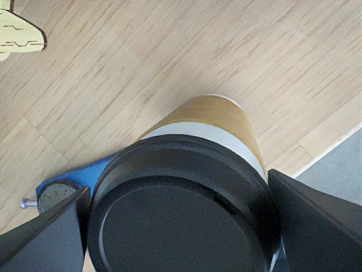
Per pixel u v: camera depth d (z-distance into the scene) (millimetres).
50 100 213
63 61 206
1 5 169
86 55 203
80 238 101
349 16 174
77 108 212
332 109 186
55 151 221
